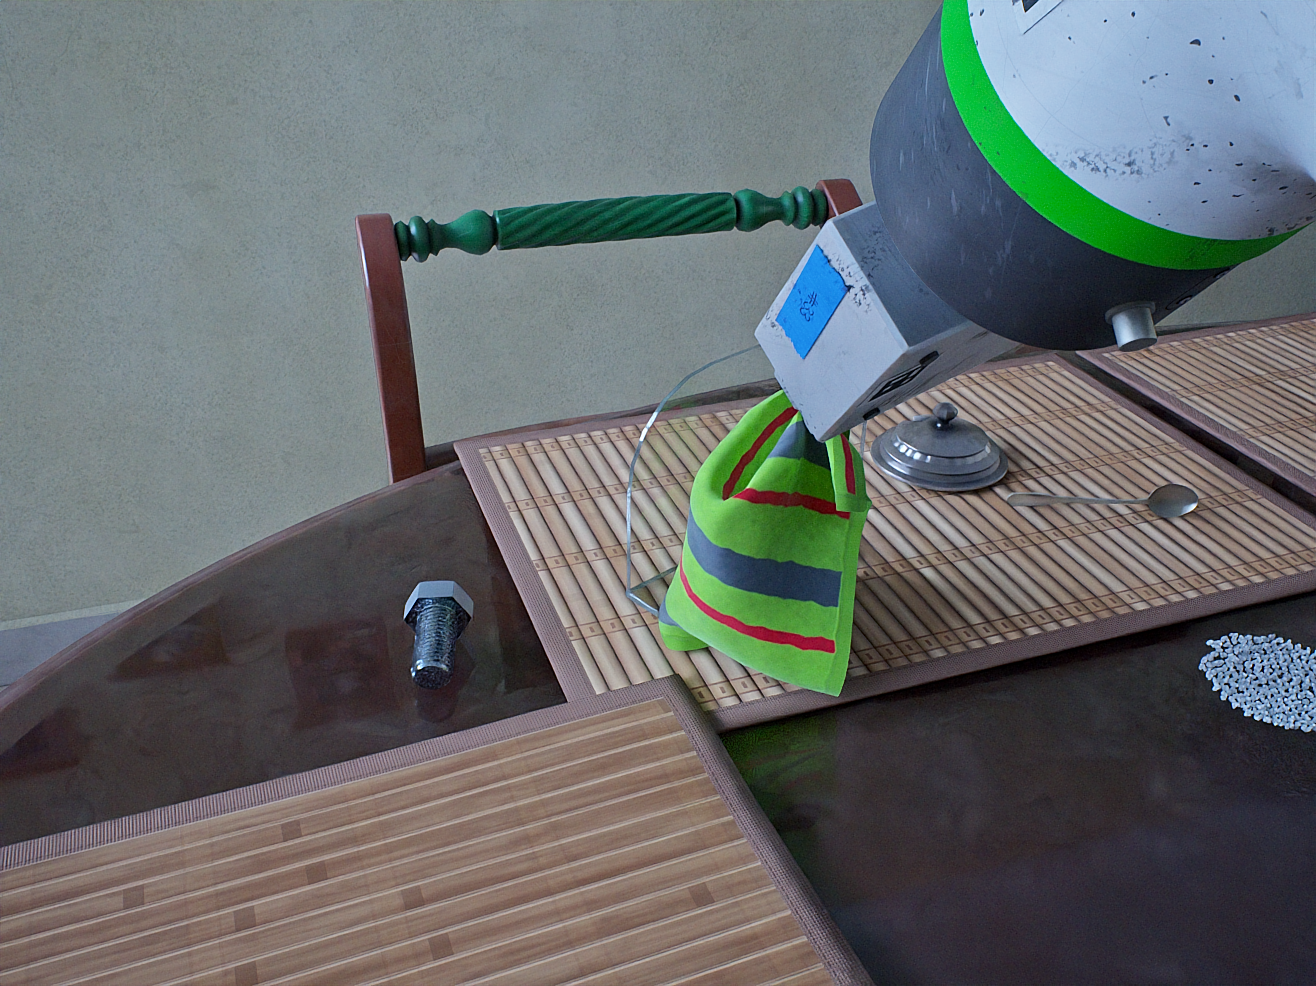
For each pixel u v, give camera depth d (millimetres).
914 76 296
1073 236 270
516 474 716
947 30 273
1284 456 747
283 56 1427
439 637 550
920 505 690
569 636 579
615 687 546
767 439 548
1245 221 250
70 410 1553
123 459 1607
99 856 456
